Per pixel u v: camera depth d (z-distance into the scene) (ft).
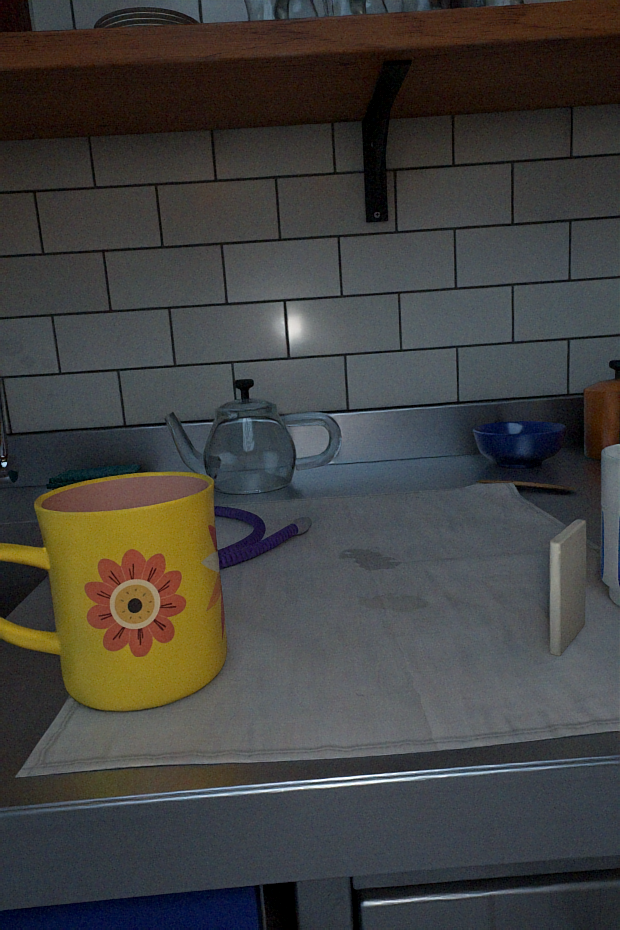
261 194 2.734
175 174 2.707
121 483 1.217
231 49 2.015
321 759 0.898
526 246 2.813
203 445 2.893
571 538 1.118
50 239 2.735
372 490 2.405
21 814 0.844
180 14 2.152
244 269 2.787
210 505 1.075
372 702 1.022
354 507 2.174
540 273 2.836
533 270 2.833
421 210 2.769
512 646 1.166
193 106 2.394
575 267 2.836
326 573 1.581
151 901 1.025
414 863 0.878
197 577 1.043
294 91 2.315
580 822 0.876
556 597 1.096
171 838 0.857
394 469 2.746
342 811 0.860
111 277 2.772
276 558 1.716
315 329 2.843
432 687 1.053
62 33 1.991
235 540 1.896
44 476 2.892
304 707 1.020
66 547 0.982
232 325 2.827
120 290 2.783
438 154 2.729
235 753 0.919
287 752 0.913
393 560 1.641
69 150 2.675
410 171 2.738
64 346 2.817
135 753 0.935
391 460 2.943
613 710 0.962
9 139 2.633
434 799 0.861
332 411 2.929
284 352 2.857
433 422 2.913
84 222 2.728
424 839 0.872
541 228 2.801
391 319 2.847
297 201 2.744
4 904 0.866
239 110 2.466
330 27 2.014
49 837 0.850
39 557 1.018
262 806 0.854
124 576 0.978
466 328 2.868
